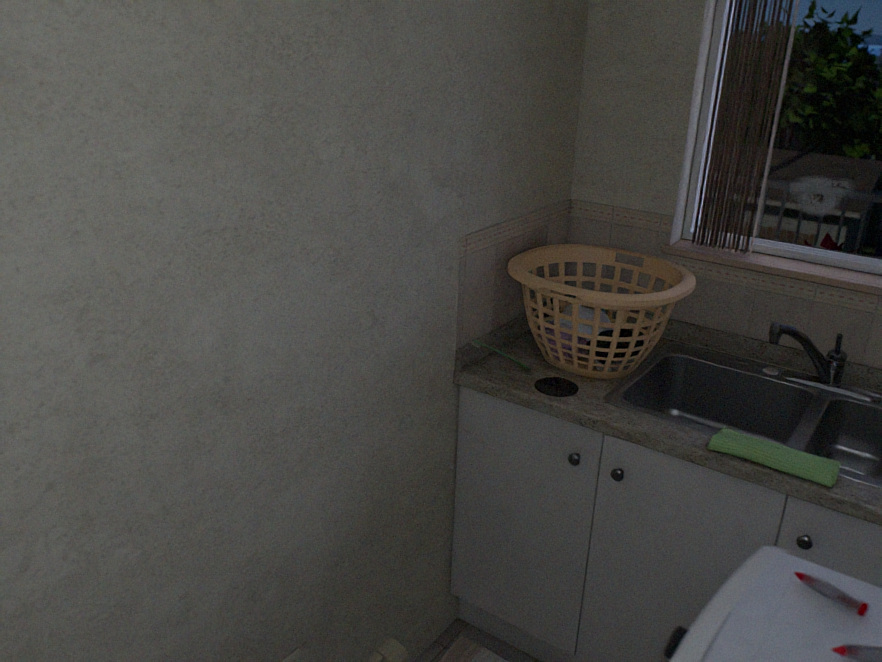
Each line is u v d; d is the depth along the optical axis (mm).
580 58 2287
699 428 1846
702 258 2246
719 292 2263
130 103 1148
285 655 1803
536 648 2361
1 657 1194
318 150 1493
